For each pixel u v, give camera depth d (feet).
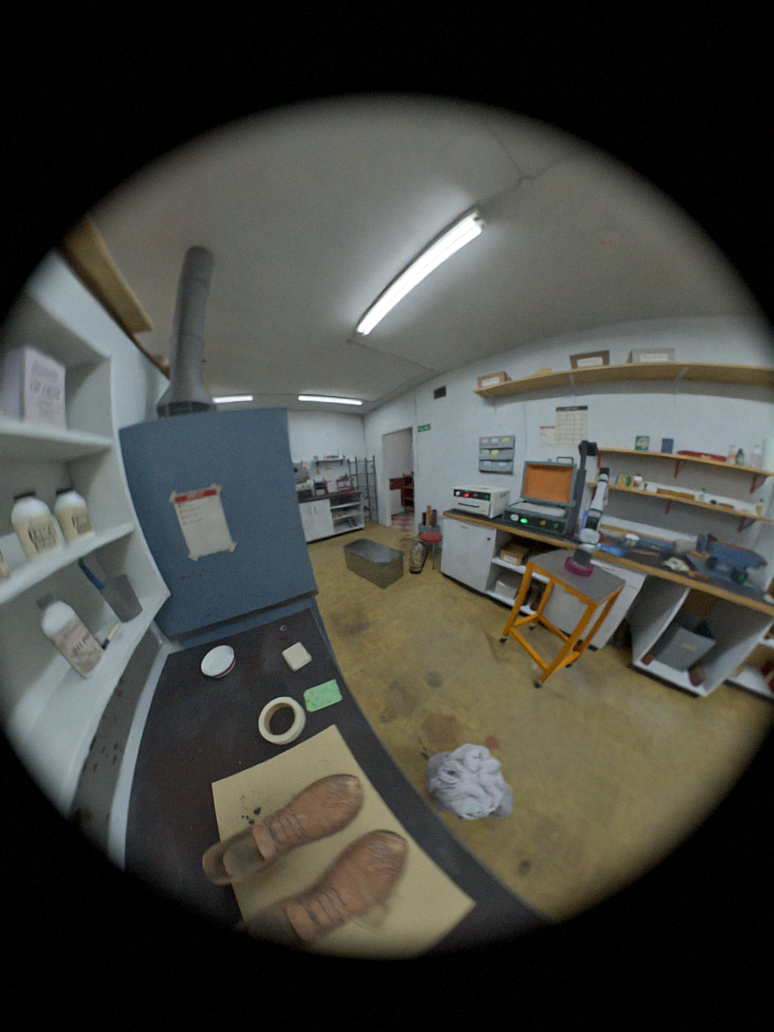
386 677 3.532
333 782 0.534
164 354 2.396
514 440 5.413
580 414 3.516
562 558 3.000
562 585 2.429
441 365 6.138
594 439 3.420
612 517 3.452
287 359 4.849
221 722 0.782
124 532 0.749
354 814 0.401
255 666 1.335
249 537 1.759
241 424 1.442
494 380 4.641
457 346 4.736
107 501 0.685
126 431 0.783
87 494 0.554
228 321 2.458
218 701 0.930
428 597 6.192
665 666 1.409
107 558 0.724
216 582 1.609
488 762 1.021
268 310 2.579
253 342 3.522
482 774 0.916
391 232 1.225
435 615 5.342
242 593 1.810
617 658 2.440
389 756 0.747
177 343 1.241
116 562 0.783
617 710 1.494
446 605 5.716
